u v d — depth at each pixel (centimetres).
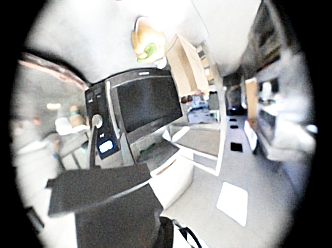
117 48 9.0
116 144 19.5
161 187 77.9
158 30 5.8
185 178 109.8
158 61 23.0
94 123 13.0
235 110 236.3
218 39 44.1
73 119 9.9
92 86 12.2
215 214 37.4
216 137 47.1
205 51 15.9
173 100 34.3
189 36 11.2
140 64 21.5
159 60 22.8
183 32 9.9
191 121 628.3
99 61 8.3
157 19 5.8
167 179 83.2
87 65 6.1
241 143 105.0
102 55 7.6
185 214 64.6
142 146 64.5
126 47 10.5
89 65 6.6
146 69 24.7
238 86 184.8
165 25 7.6
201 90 23.3
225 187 62.7
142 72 23.9
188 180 117.9
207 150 41.2
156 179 73.4
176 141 79.1
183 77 18.1
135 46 7.2
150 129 27.0
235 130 172.1
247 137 95.4
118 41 7.4
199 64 17.3
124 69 19.1
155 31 5.7
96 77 11.8
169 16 5.3
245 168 51.3
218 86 18.6
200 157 194.6
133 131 23.3
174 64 17.9
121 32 5.8
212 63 16.3
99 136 15.4
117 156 49.9
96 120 13.4
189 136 76.5
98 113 15.1
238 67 111.6
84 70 6.2
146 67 25.4
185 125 51.8
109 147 17.7
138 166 6.7
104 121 16.7
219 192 64.5
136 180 5.1
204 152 41.2
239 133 141.2
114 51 9.2
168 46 15.4
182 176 102.5
